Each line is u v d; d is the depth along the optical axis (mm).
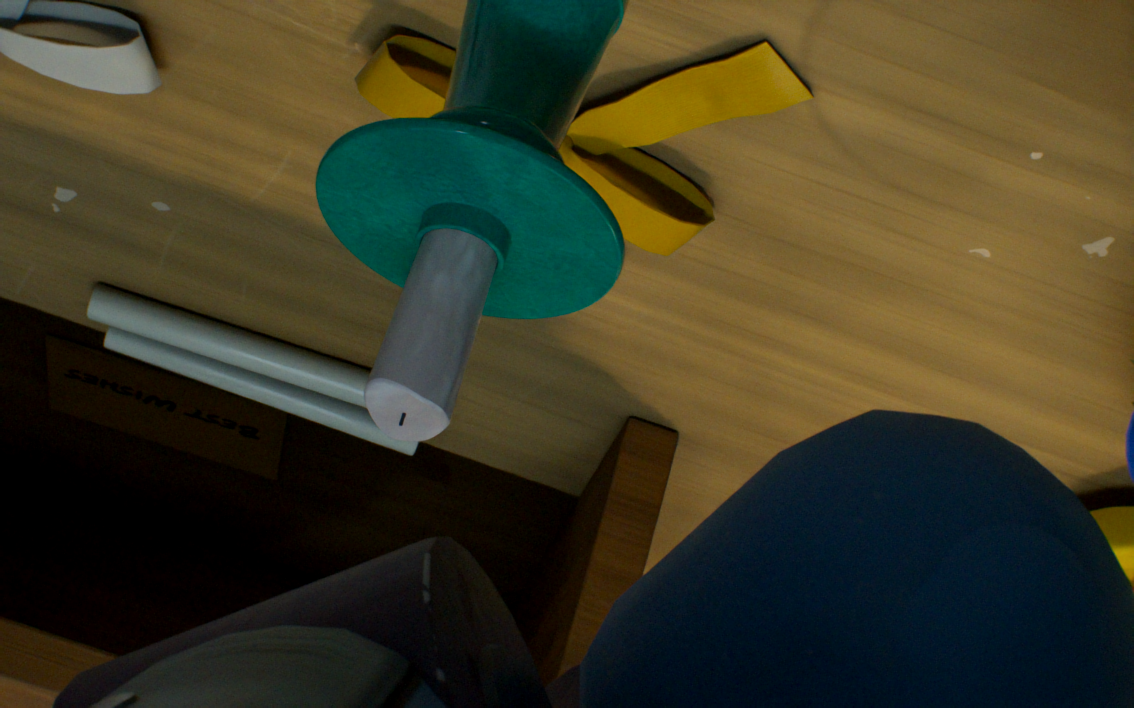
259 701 70
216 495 727
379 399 303
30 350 668
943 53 440
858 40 443
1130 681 91
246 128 530
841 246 508
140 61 499
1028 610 87
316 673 74
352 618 84
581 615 570
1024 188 471
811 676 88
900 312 525
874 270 513
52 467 743
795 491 92
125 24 500
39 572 740
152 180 562
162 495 739
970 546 88
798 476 92
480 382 611
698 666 92
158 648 89
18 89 541
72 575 742
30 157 568
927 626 86
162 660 80
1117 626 91
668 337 563
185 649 87
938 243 496
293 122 522
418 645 81
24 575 738
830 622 88
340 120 516
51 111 546
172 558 754
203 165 550
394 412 304
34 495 753
